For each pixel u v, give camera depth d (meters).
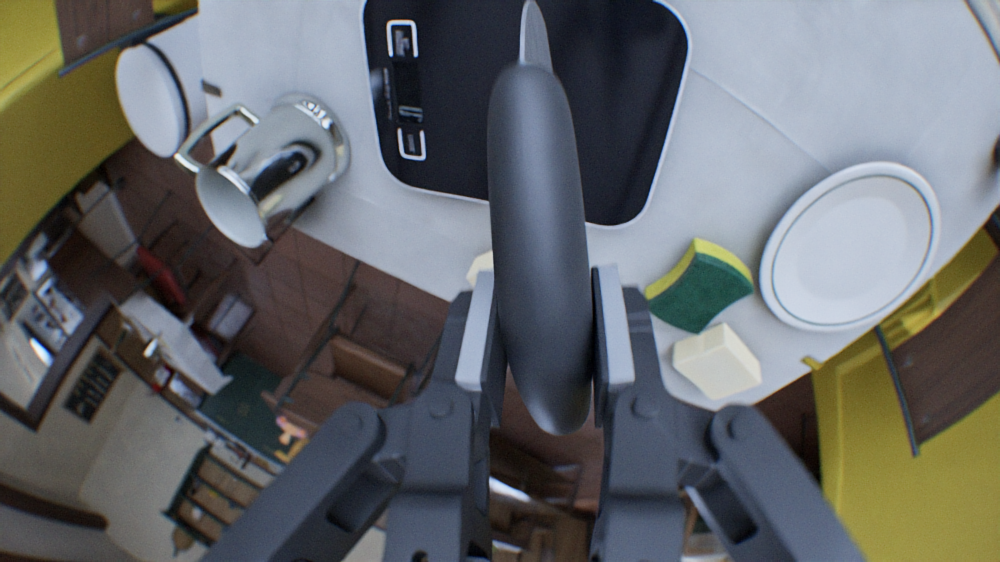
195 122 0.690
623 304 0.088
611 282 0.094
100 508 2.252
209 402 3.314
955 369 0.294
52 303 3.241
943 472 0.362
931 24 0.102
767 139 0.229
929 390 0.337
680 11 0.193
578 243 0.078
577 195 0.078
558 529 4.094
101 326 2.604
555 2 0.200
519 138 0.072
